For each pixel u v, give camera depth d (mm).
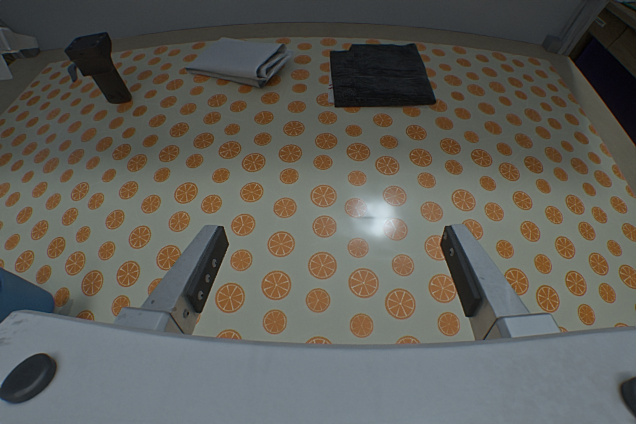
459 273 81
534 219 429
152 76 625
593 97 606
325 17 724
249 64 520
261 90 582
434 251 405
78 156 504
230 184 464
